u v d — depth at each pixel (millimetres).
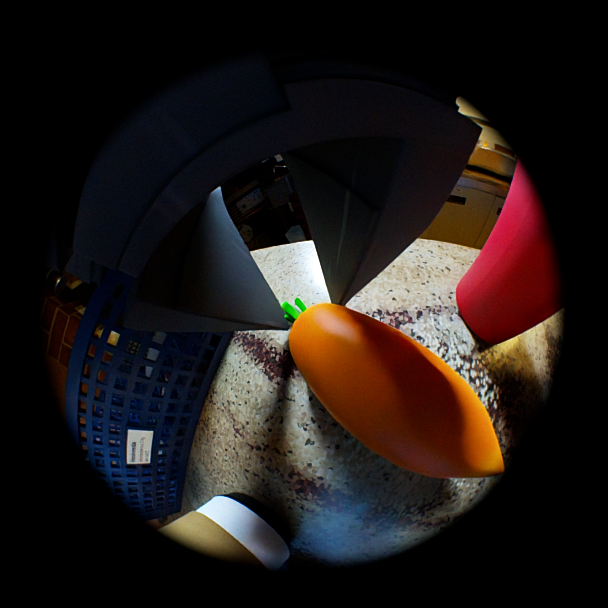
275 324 64
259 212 1551
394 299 70
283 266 140
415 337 54
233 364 94
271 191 997
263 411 65
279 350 85
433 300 58
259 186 1272
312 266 119
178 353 70
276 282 129
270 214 1624
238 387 81
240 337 108
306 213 51
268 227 1779
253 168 1066
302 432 52
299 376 70
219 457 52
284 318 81
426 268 69
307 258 130
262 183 1253
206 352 113
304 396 63
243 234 1703
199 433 67
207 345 92
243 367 89
